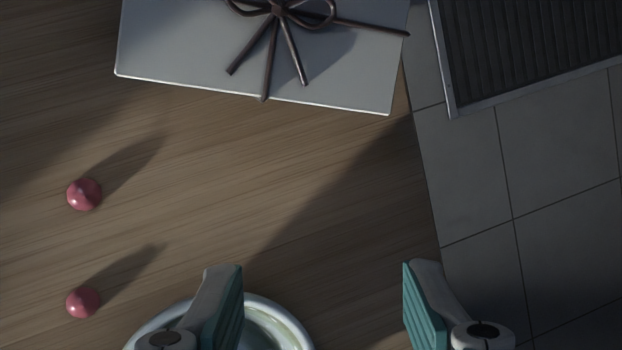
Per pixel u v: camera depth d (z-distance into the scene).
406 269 0.241
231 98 0.300
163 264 0.303
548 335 1.586
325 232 0.328
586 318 1.618
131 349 0.280
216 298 0.215
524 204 1.492
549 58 1.438
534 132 1.467
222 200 0.307
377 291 0.344
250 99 0.303
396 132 0.331
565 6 1.429
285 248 0.322
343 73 0.262
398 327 0.353
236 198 0.309
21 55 0.267
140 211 0.295
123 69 0.234
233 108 0.301
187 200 0.301
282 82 0.254
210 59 0.243
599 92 1.508
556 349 1.602
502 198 1.469
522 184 1.481
